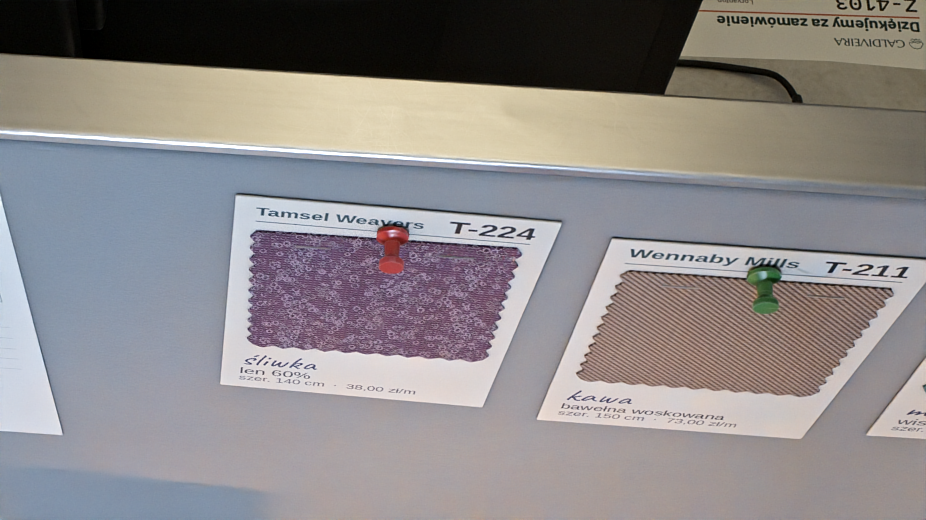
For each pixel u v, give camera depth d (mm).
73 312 647
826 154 524
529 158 525
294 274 599
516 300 604
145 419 735
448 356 647
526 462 740
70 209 577
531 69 810
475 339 632
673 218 547
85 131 533
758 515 771
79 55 762
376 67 801
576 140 528
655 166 523
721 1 1031
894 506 747
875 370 631
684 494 756
